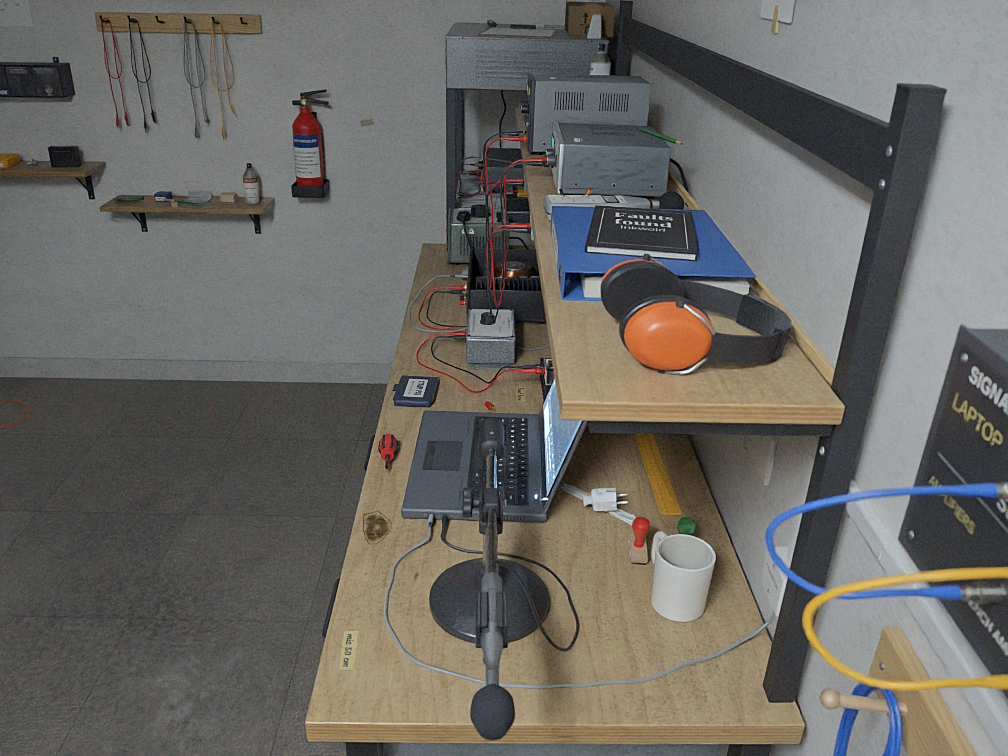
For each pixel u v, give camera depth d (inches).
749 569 50.53
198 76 120.47
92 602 94.38
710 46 61.46
